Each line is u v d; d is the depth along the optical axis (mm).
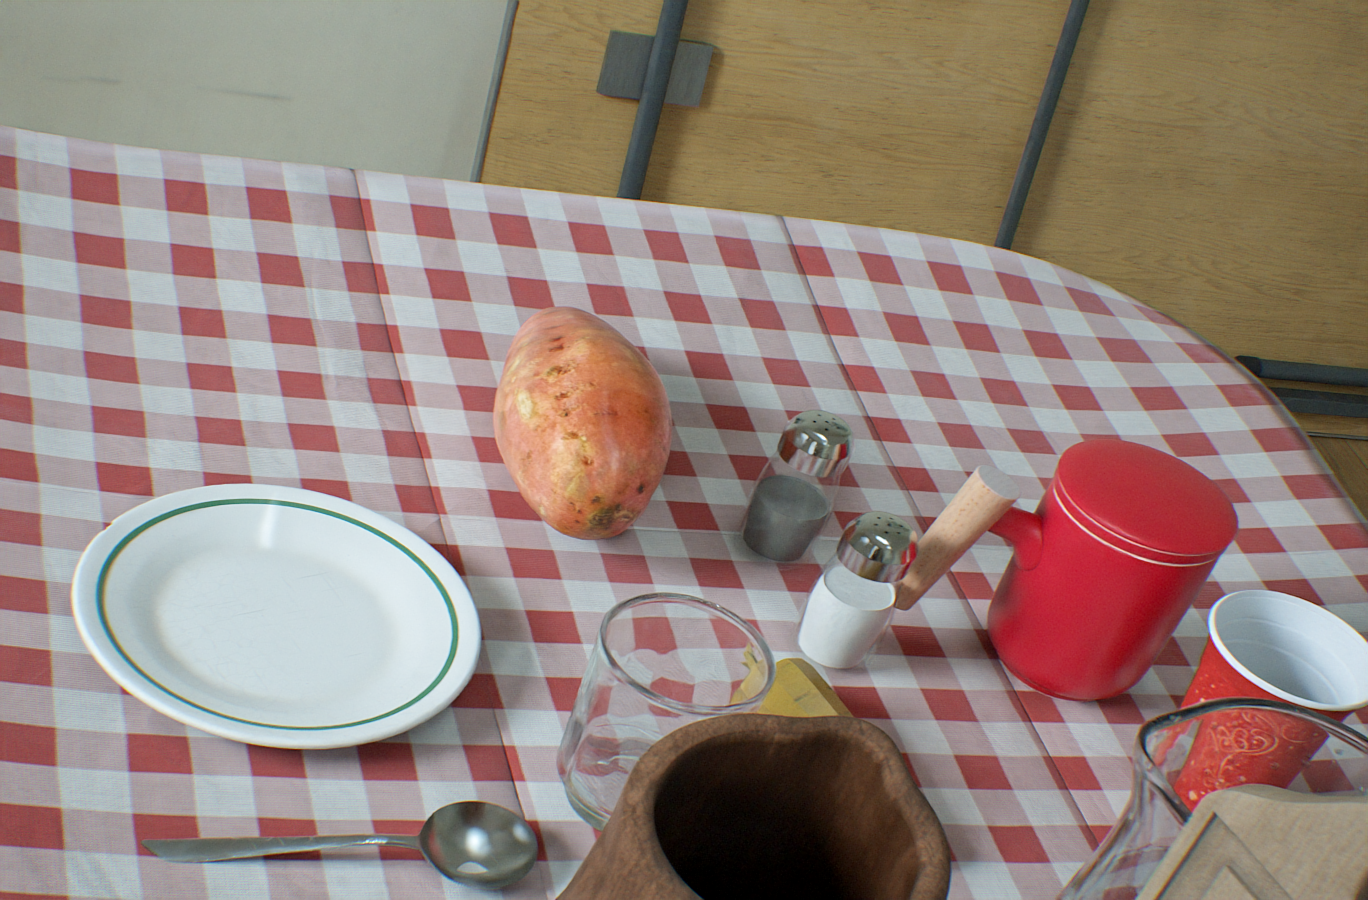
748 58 2420
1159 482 1076
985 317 1397
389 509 1095
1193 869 649
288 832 908
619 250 1333
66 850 863
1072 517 1057
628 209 1366
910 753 1053
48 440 1060
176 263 1206
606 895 731
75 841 869
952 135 2535
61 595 977
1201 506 1071
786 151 2485
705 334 1297
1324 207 2728
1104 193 2629
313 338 1191
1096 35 2529
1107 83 2562
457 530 1096
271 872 889
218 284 1203
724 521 1161
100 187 1233
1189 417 1364
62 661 945
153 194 1244
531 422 1079
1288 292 2771
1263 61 2608
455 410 1176
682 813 786
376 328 1214
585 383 1076
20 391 1082
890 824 763
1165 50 2563
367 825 923
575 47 2358
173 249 1214
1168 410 1367
